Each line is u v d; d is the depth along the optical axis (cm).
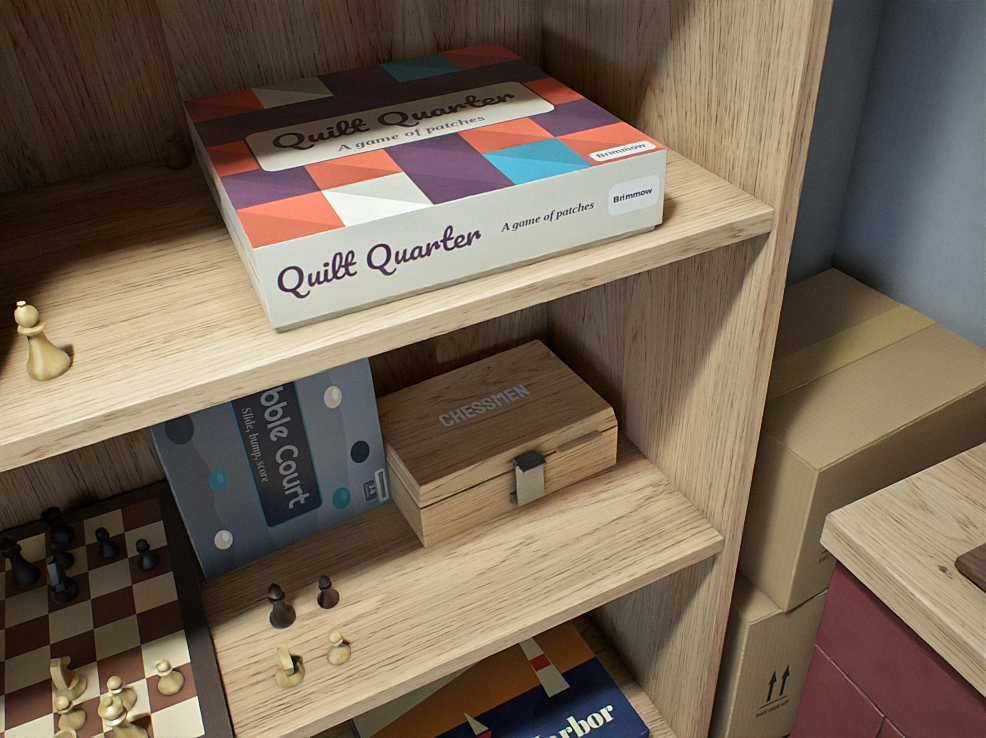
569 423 85.6
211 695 70.8
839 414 91.6
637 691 112.8
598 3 74.9
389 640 75.6
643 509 86.3
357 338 52.5
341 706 70.8
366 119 63.9
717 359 74.9
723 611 89.4
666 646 102.3
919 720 78.0
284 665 70.6
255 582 81.4
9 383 50.3
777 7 56.5
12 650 75.3
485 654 75.5
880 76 109.4
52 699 71.2
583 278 57.9
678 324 78.8
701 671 95.9
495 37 83.4
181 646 74.7
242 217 52.3
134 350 52.3
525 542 83.6
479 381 91.7
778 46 57.5
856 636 82.6
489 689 106.2
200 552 79.6
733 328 71.4
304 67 76.9
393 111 64.9
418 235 52.9
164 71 72.1
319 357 52.0
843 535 76.6
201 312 55.3
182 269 59.8
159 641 75.2
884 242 116.9
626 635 112.5
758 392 72.4
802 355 99.9
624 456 92.5
